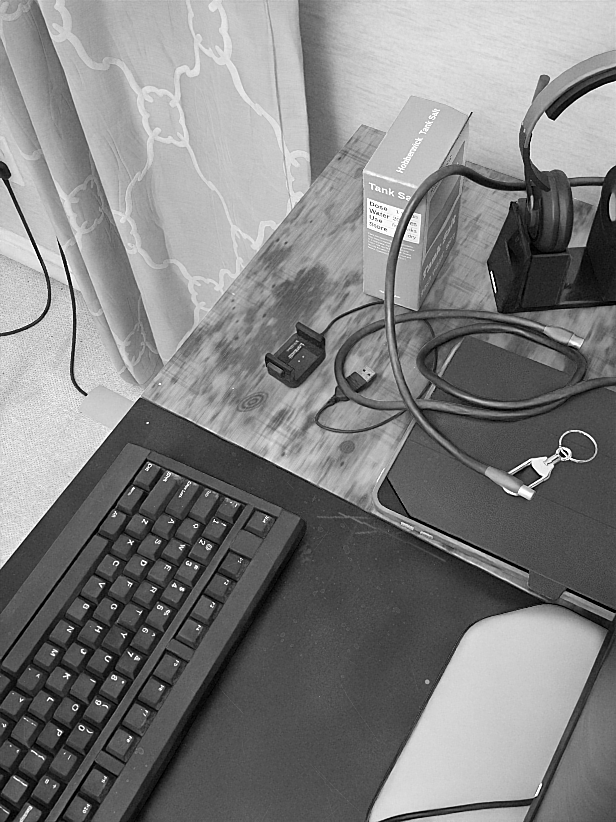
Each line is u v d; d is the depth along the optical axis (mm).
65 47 961
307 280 815
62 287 1821
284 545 644
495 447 669
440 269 814
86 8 935
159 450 724
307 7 951
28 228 1707
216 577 631
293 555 668
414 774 569
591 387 681
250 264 829
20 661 612
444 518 639
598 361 749
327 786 578
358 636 632
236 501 675
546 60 846
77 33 949
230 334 786
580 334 766
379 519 681
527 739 576
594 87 603
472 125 956
